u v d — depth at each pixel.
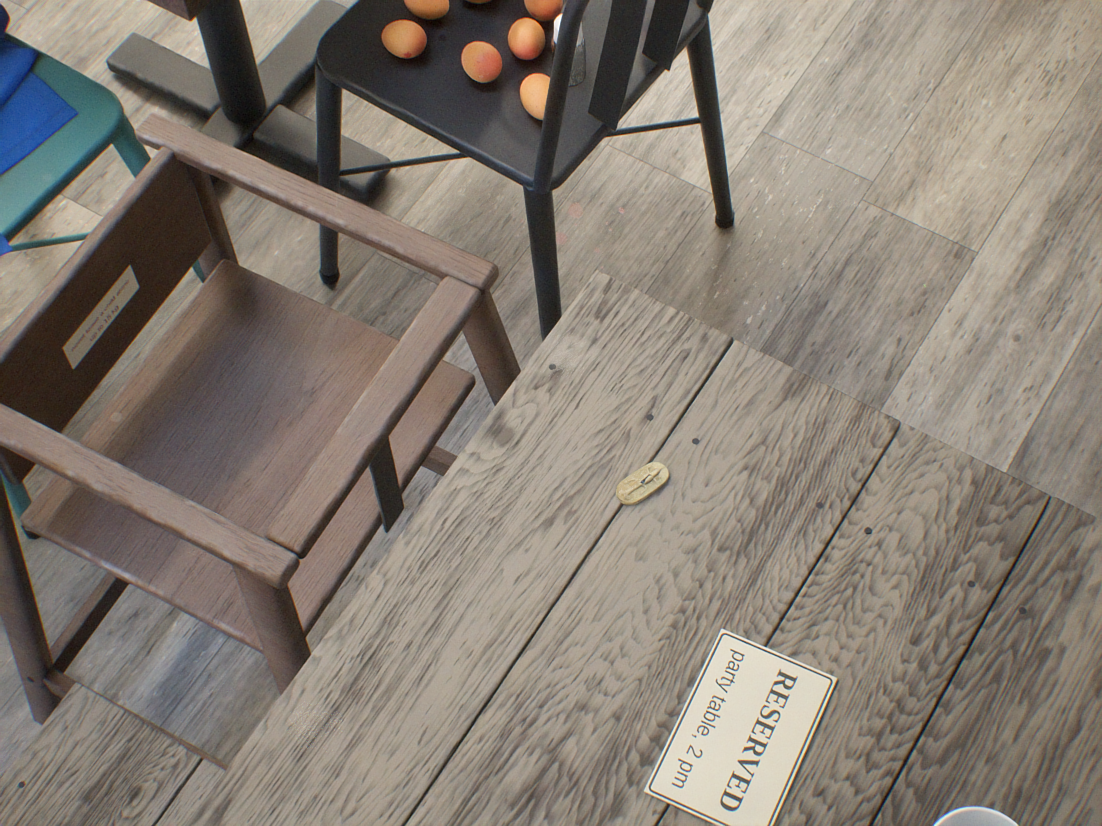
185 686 2.277
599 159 2.683
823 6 2.823
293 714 1.459
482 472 1.566
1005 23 2.796
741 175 2.661
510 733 1.446
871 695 1.455
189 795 1.733
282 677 1.722
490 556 1.526
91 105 2.169
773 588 1.504
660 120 2.717
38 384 1.752
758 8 2.825
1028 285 2.550
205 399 1.904
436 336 1.674
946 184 2.643
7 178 2.116
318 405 1.897
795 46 2.784
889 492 1.547
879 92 2.733
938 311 2.532
